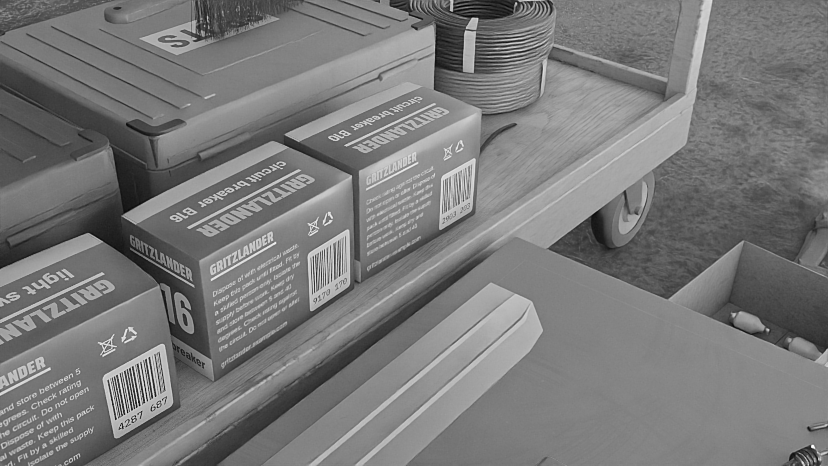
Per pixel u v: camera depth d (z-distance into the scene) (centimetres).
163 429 73.9
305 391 80.8
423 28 109.6
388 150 86.6
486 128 116.9
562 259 91.7
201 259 72.0
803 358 80.2
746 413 74.5
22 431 65.2
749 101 175.9
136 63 99.2
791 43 199.5
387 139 88.3
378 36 106.9
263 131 96.0
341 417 73.3
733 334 82.7
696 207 144.7
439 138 90.5
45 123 83.8
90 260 71.6
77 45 103.4
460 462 69.8
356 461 69.5
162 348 71.8
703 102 175.2
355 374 77.7
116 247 84.8
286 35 106.3
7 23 201.8
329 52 102.9
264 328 80.8
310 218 80.3
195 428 71.7
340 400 75.1
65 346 65.1
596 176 109.7
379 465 69.3
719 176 152.6
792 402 75.6
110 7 92.8
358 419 73.1
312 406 74.5
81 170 79.1
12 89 101.0
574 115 120.2
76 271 70.4
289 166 83.8
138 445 72.4
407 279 87.6
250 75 97.7
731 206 144.9
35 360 63.7
